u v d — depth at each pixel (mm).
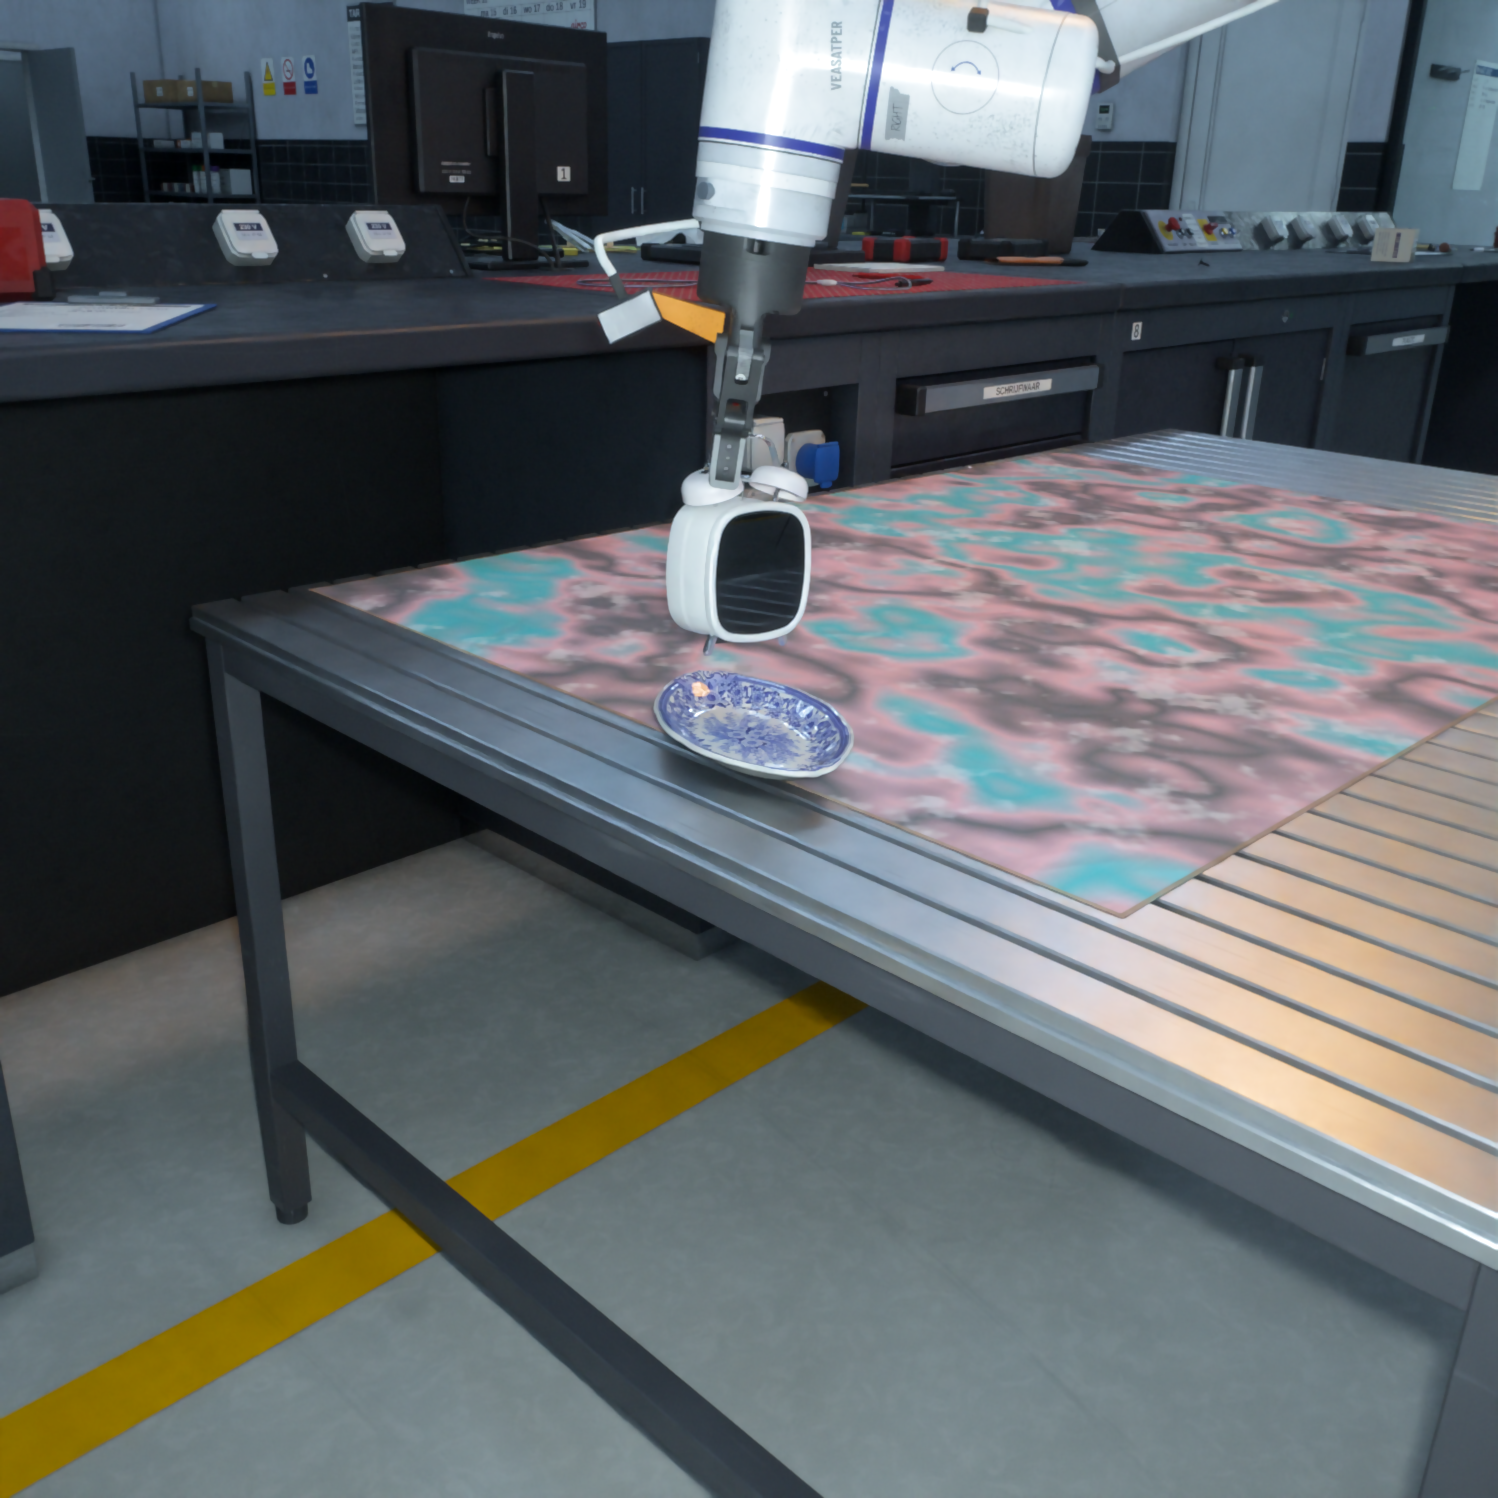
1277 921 882
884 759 1113
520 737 1139
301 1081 1610
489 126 2541
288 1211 1702
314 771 2450
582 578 1590
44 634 2063
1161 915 886
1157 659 1367
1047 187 3622
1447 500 2124
